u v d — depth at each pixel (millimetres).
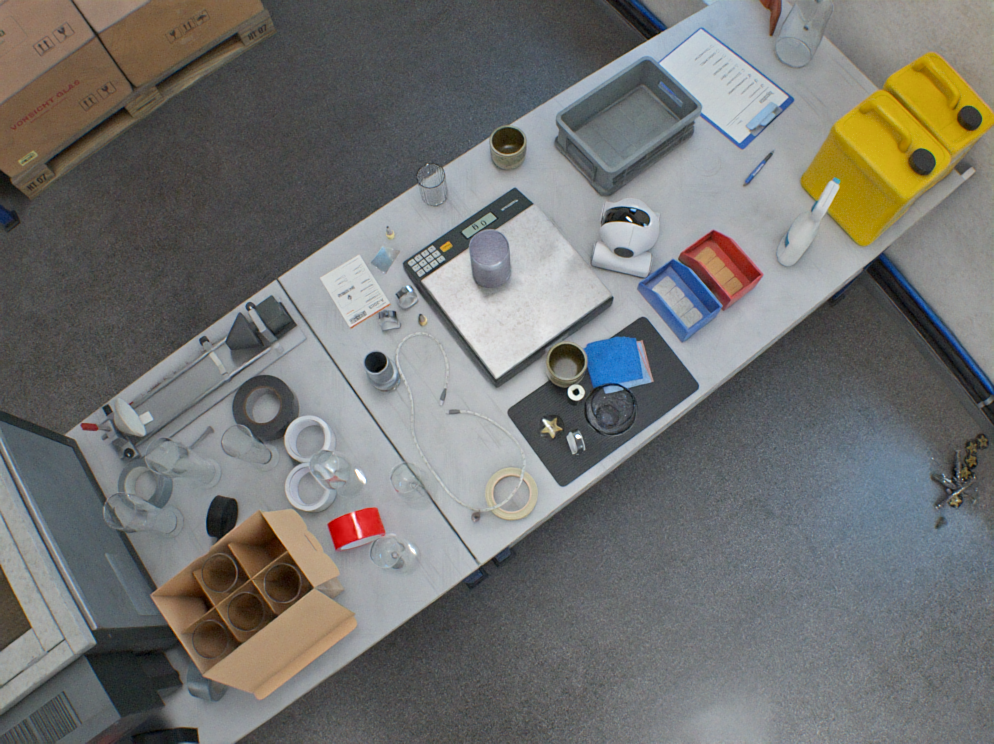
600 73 1924
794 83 1918
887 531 2437
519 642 2364
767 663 2334
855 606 2375
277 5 3028
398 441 1677
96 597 1297
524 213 1741
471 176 1846
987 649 2322
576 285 1694
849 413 2545
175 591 1436
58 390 2592
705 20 1972
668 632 2366
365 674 2340
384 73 2920
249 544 1524
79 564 1316
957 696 2284
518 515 1609
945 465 2492
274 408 1699
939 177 1782
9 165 2600
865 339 2615
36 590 1180
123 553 1533
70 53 2400
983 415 2476
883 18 1835
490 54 2937
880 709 2284
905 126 1534
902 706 2283
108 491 1651
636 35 2901
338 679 2336
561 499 1641
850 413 2545
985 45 1605
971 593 2374
